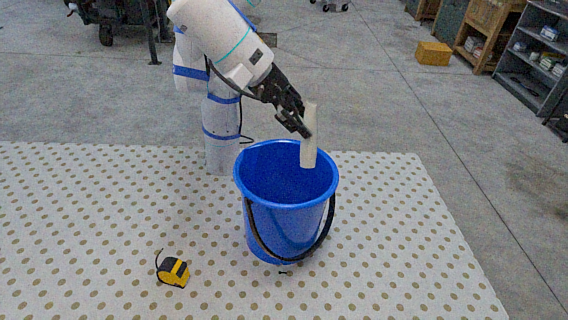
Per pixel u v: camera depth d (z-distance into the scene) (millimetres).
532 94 3614
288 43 4754
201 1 553
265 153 952
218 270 910
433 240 1030
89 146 1307
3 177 1148
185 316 808
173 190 1141
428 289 898
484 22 3962
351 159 1330
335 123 3128
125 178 1176
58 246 944
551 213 2341
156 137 2805
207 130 1127
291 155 972
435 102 3566
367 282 905
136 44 4420
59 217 1025
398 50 4762
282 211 774
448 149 2890
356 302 858
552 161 2831
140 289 856
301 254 895
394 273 931
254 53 615
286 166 997
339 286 891
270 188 1039
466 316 845
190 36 593
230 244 979
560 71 3235
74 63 3858
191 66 979
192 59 977
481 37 4657
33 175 1164
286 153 969
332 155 1344
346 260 956
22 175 1161
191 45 961
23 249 930
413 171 1291
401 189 1206
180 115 3096
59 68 3735
